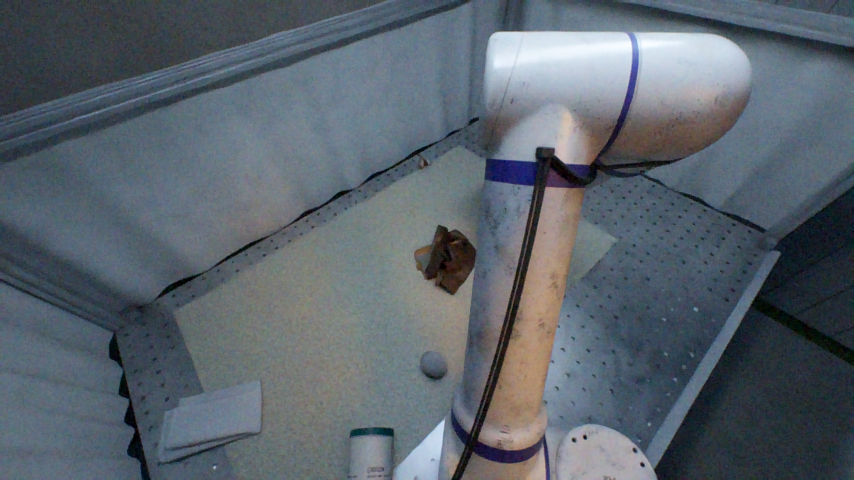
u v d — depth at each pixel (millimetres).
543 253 376
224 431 768
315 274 1095
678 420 781
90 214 830
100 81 741
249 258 1153
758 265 1043
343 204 1309
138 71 773
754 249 1083
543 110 331
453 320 967
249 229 1158
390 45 1112
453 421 515
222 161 952
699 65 300
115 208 850
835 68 819
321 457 762
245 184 1039
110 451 746
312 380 875
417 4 1032
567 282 1033
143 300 1034
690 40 309
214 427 770
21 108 688
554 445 519
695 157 1155
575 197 366
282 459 763
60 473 595
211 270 1126
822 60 828
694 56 302
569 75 316
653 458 736
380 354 912
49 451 617
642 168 420
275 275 1100
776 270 1594
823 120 889
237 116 916
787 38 852
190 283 1095
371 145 1316
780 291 1631
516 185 362
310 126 1097
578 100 322
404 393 844
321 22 920
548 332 422
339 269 1104
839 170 915
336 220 1252
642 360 871
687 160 1183
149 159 840
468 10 1227
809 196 996
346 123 1165
